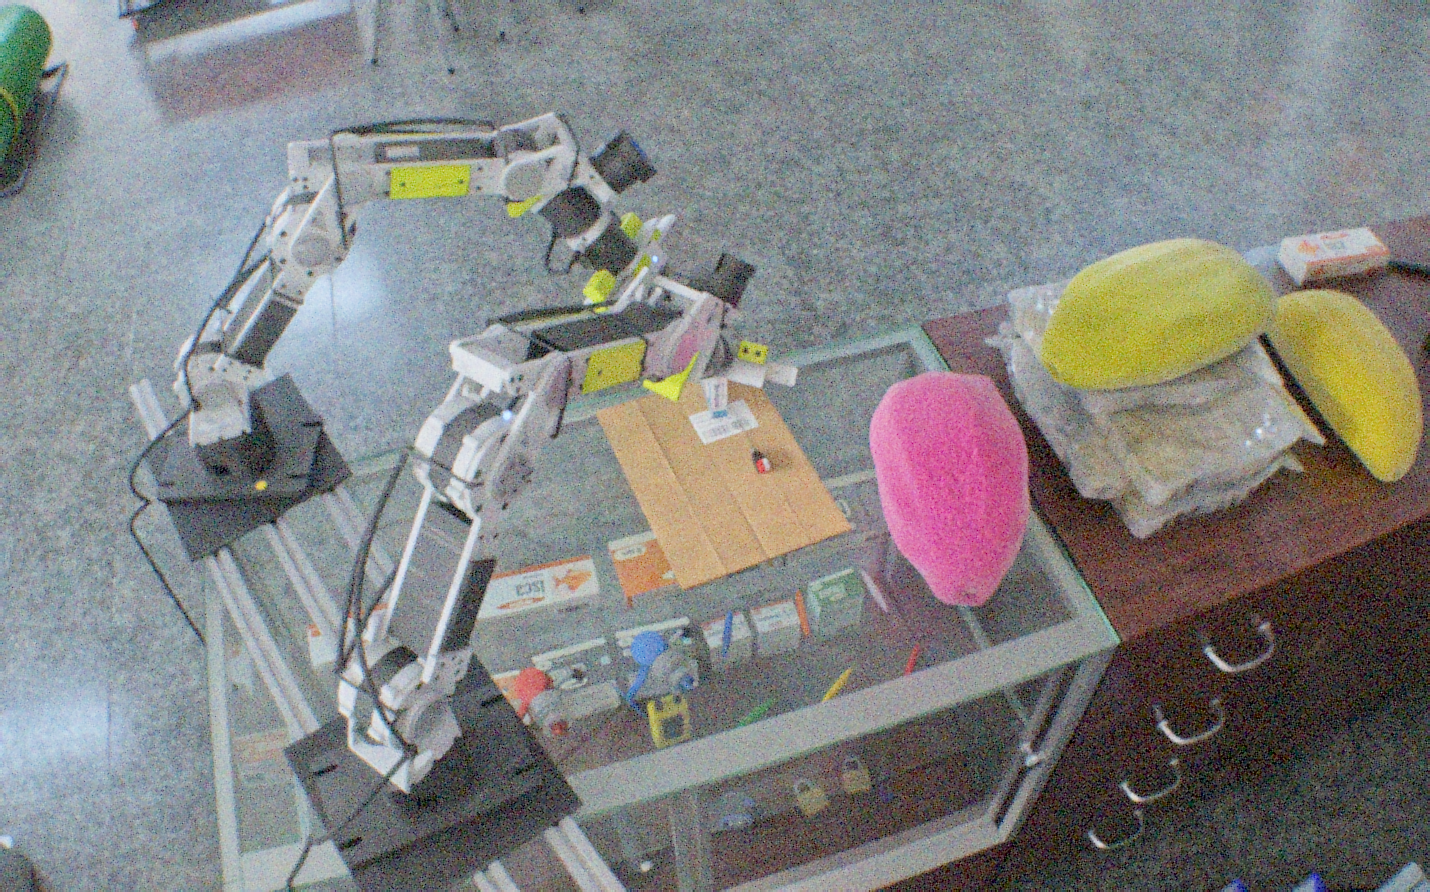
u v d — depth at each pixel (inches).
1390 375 49.57
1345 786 75.73
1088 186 129.18
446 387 108.40
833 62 150.25
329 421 105.81
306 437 52.53
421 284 119.43
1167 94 145.35
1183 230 123.26
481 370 33.23
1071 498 50.94
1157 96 144.84
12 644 88.27
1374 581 53.62
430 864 38.45
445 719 37.37
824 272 118.49
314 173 41.50
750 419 54.71
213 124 147.32
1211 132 138.63
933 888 64.41
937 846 62.05
